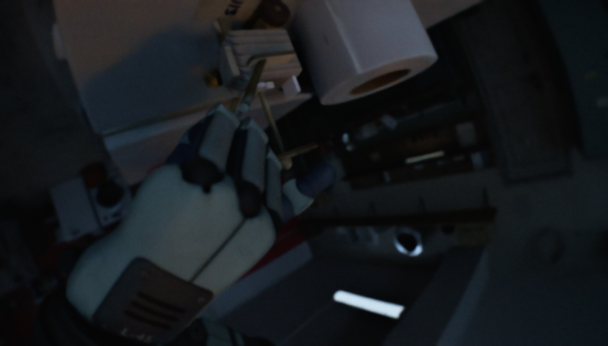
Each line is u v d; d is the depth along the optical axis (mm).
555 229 1858
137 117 333
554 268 1938
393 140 3182
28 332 2522
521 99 1840
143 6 139
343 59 222
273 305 4095
